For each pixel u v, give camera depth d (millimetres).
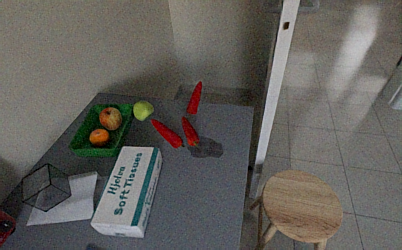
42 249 559
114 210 539
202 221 576
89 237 570
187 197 626
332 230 799
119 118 816
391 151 1537
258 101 2010
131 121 842
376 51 2435
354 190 1365
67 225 597
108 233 559
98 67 1003
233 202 605
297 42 2713
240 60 1852
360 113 1809
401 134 1631
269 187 933
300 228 813
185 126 765
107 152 720
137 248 543
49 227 597
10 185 683
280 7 670
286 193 912
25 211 634
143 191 569
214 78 2034
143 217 547
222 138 767
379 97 1923
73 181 649
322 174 1457
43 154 782
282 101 1985
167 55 1760
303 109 1893
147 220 575
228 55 1846
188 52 1913
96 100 975
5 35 621
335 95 1986
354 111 1830
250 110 854
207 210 595
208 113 861
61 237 576
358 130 1689
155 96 1631
